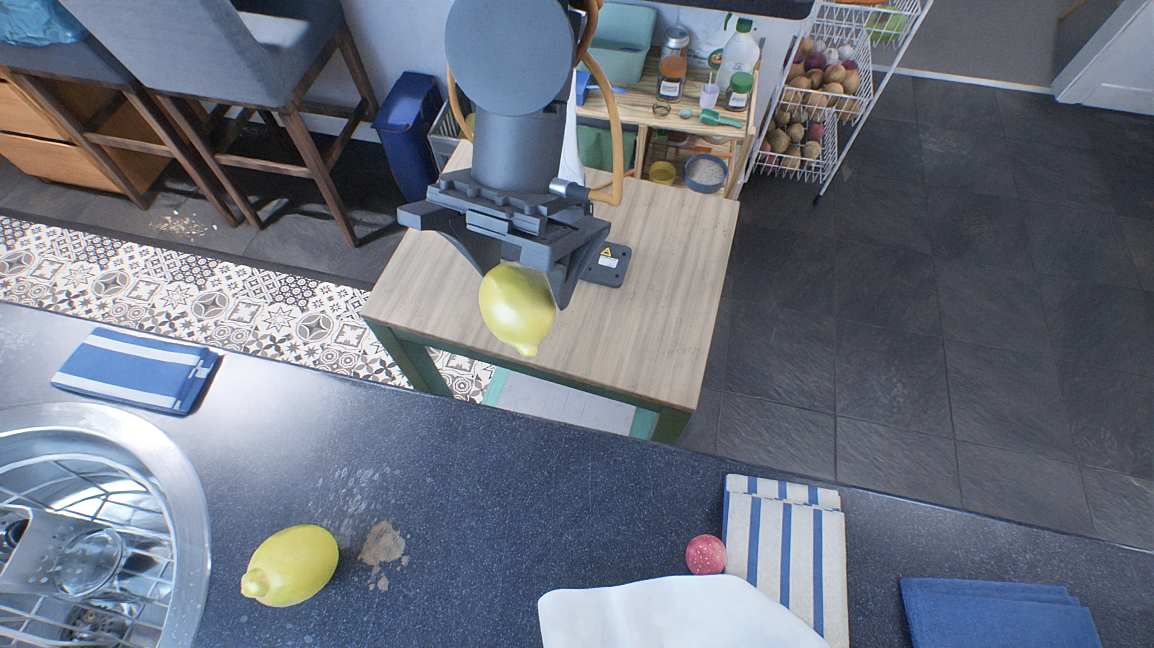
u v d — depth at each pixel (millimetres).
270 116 1916
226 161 1610
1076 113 2155
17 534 546
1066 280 1762
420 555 518
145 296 1728
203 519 533
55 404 591
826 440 1500
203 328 1671
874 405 1550
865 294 1735
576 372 689
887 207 1914
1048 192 1949
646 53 1400
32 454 615
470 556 518
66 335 636
